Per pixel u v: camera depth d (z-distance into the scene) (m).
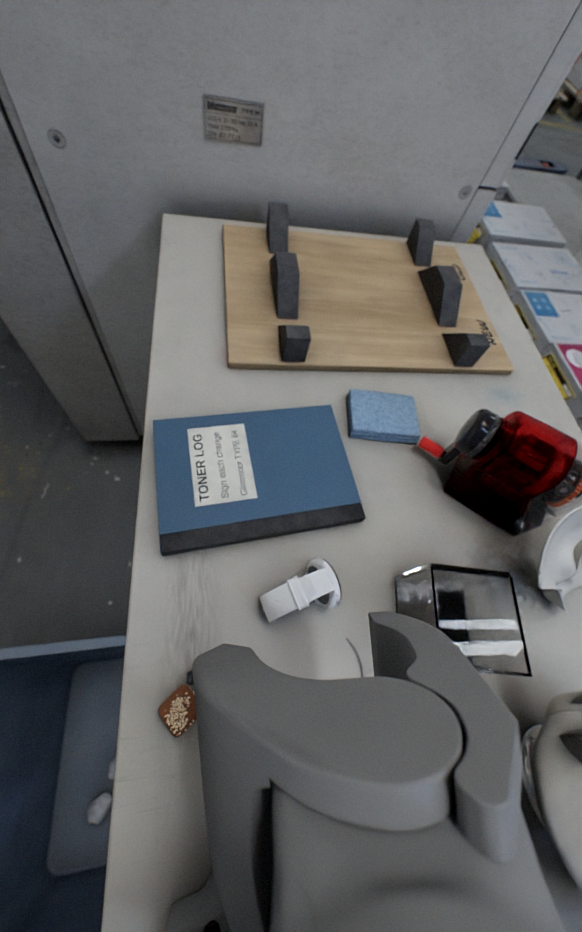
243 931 0.114
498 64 0.504
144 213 0.625
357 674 0.333
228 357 0.465
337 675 0.330
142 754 0.283
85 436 1.221
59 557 1.132
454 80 0.514
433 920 0.065
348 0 0.438
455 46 0.483
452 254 0.657
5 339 1.464
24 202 0.590
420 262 0.622
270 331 0.497
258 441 0.412
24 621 1.042
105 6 0.422
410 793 0.083
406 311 0.563
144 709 0.296
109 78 0.475
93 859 0.848
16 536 1.140
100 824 0.876
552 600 0.383
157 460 0.382
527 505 0.375
